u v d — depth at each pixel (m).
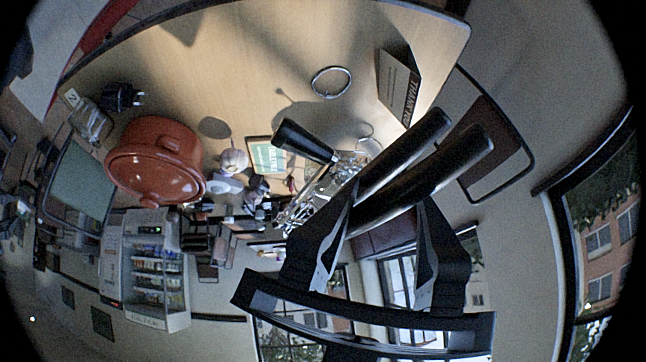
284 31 0.201
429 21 0.187
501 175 0.586
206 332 2.138
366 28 0.205
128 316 1.507
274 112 0.327
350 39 0.220
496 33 0.424
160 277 2.043
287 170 0.511
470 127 0.084
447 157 0.093
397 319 0.074
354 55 0.243
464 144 0.085
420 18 0.185
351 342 0.075
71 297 1.588
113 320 1.798
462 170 0.091
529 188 0.443
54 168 0.258
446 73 0.269
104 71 0.156
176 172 0.277
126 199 2.035
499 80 0.505
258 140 0.375
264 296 0.106
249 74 0.250
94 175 0.460
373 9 0.180
